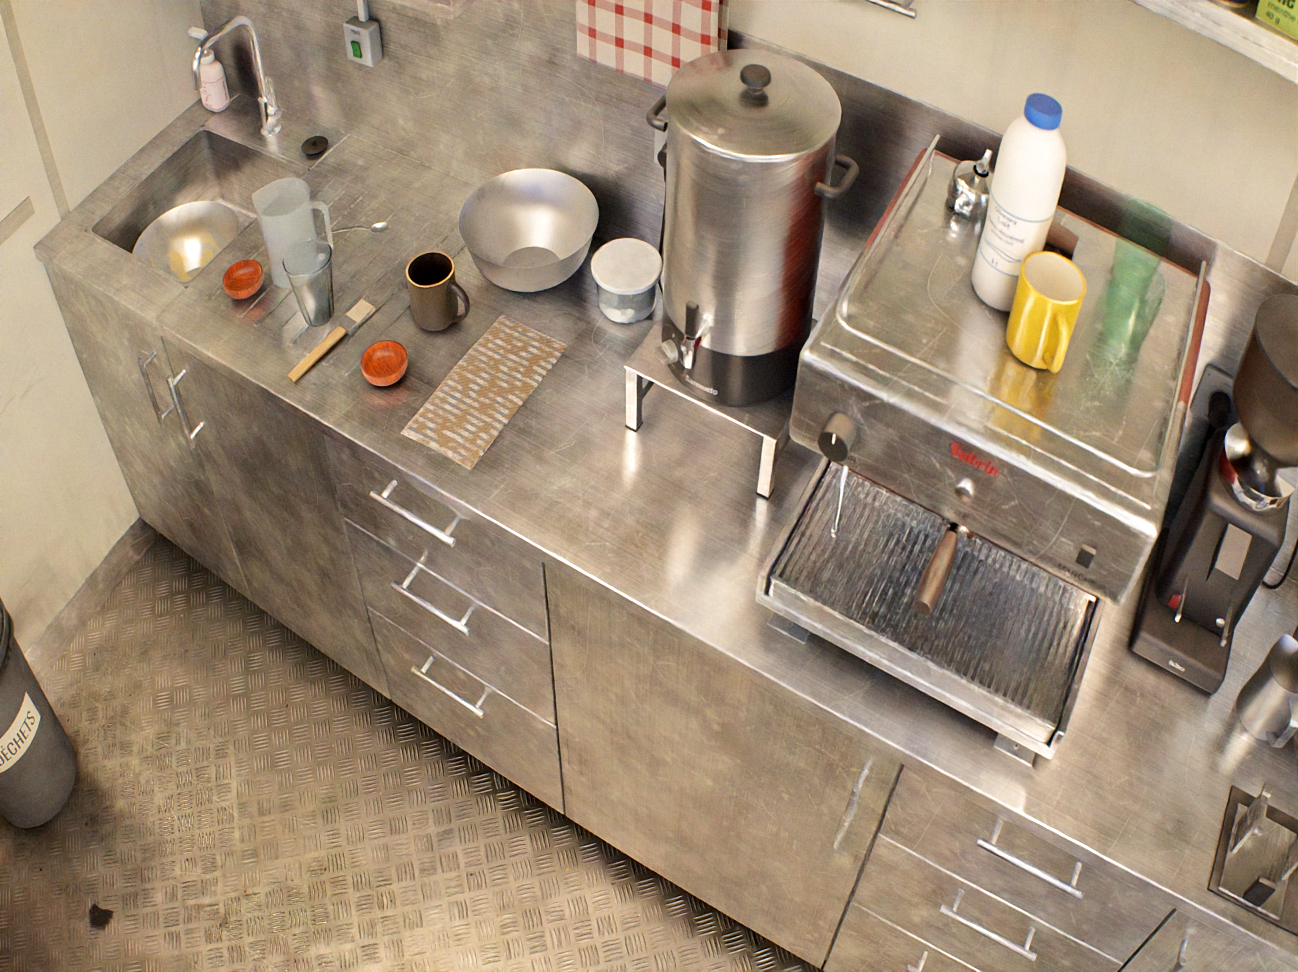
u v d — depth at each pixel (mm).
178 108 2337
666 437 1792
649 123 1499
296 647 2618
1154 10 1029
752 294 1514
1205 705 1512
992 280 1306
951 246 1400
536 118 1970
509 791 2423
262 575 2421
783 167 1377
